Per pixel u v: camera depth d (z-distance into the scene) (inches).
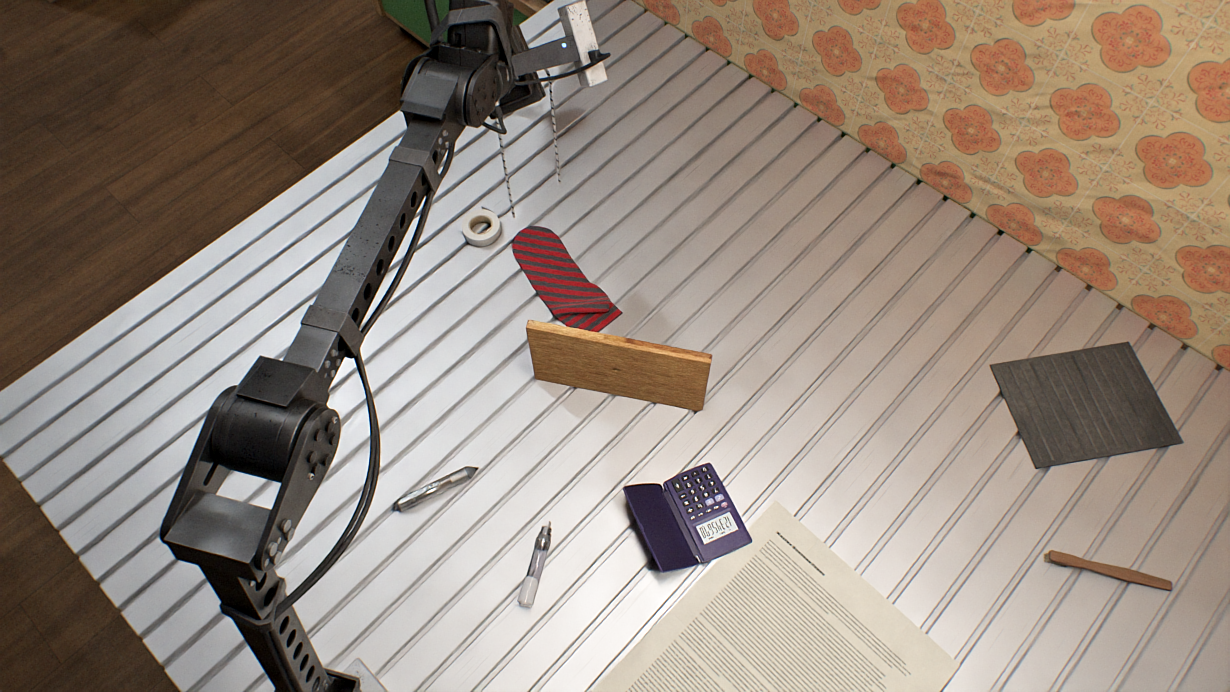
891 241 56.45
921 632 44.55
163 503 48.52
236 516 26.26
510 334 53.48
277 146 107.94
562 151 60.58
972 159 54.64
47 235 101.75
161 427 50.78
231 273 55.98
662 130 61.39
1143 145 46.13
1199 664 43.66
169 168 106.45
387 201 32.06
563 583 46.03
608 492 48.46
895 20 51.94
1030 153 51.36
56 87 113.34
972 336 52.93
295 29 118.06
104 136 109.12
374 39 116.92
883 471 48.84
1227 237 46.21
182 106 111.43
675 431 50.68
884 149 59.37
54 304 97.09
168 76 114.06
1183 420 50.57
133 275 98.84
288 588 46.12
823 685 43.38
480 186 59.17
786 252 56.15
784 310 54.03
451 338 53.40
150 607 45.76
